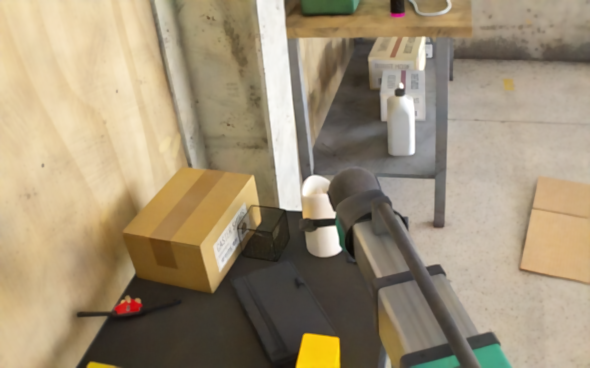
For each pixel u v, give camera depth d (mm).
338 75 3514
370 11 2168
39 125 1010
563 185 2572
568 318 1958
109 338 1082
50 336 1060
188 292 1164
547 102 3234
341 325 1048
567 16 3494
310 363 886
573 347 1854
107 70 1208
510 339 1924
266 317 1061
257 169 1680
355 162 2489
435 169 2305
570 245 2248
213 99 1583
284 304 1083
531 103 3243
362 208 750
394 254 679
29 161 990
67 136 1091
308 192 1188
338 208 792
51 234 1058
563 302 2022
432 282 572
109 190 1242
